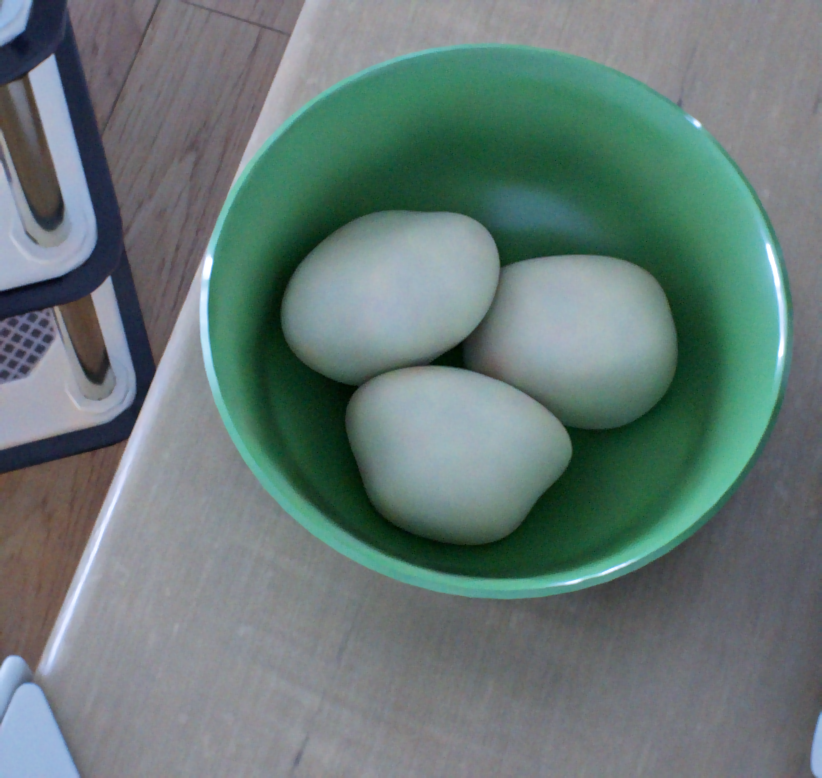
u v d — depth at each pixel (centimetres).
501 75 57.8
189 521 59.9
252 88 164.2
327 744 58.0
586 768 58.0
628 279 58.2
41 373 140.4
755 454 53.6
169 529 59.8
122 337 141.5
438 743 58.1
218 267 55.0
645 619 59.4
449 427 56.0
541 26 65.5
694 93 64.8
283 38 165.7
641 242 60.2
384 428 56.5
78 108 119.5
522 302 58.3
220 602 59.2
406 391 56.5
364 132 58.3
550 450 56.7
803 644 59.3
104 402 139.5
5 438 138.9
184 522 59.9
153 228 160.1
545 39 65.3
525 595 52.3
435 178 60.7
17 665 58.1
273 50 165.3
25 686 57.9
